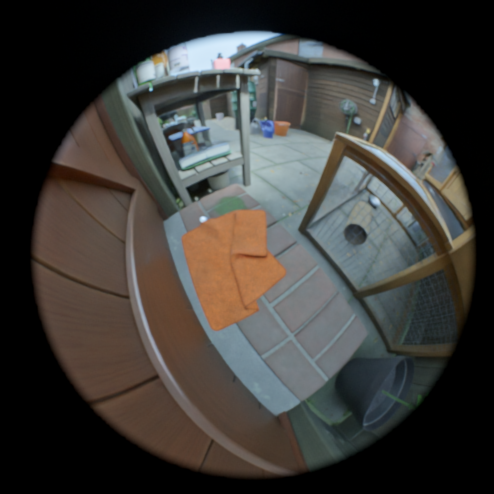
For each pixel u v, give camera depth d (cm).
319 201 42.2
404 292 45.3
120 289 10.5
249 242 42.6
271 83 89.9
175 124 63.0
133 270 13.3
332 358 25.7
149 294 14.3
